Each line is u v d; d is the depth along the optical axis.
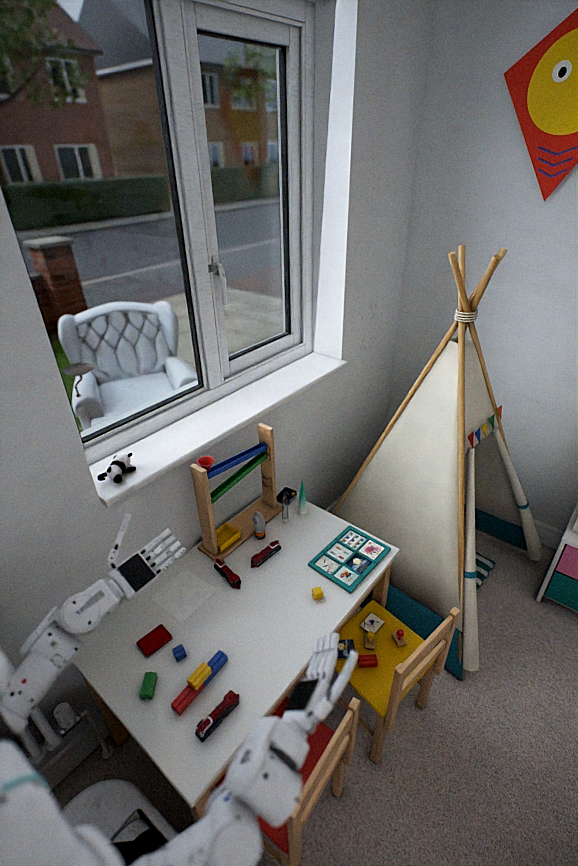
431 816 1.386
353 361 2.098
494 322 2.011
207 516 1.460
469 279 2.002
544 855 1.303
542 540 2.300
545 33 1.509
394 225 1.975
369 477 1.893
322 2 1.437
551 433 2.057
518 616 1.963
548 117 1.579
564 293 1.791
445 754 1.526
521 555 2.252
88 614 0.944
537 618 1.952
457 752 1.530
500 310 1.973
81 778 1.497
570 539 1.800
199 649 1.274
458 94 1.737
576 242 1.696
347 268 1.807
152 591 1.448
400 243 2.068
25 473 1.063
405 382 2.443
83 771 1.514
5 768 0.493
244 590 1.441
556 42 1.485
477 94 1.699
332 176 1.665
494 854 1.308
